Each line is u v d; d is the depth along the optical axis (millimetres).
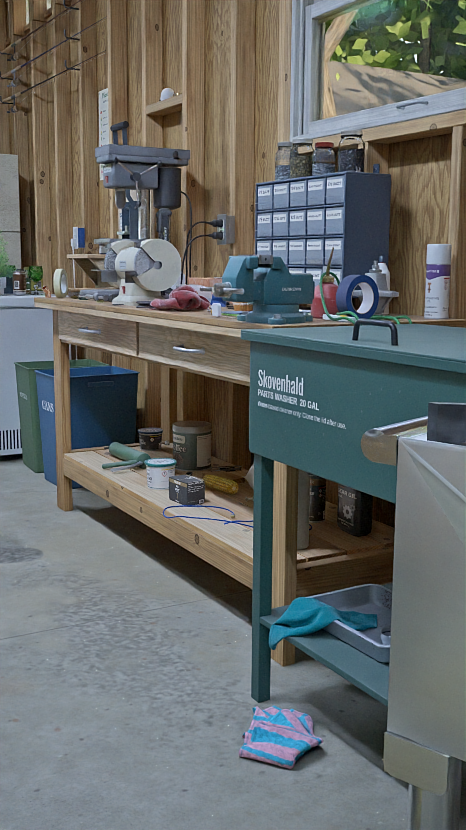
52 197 5555
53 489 4148
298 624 2036
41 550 3273
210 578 2997
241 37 3392
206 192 3852
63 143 5170
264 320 2214
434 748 648
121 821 1691
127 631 2562
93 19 4740
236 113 3429
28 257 5988
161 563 3143
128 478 3323
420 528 634
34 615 2672
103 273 3196
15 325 4601
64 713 2094
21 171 5882
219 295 2180
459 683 629
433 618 636
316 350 1787
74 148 5167
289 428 1916
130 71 4427
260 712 2036
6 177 5499
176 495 2989
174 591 2876
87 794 1776
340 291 2315
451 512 617
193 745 1960
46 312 4671
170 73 4058
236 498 3053
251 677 2170
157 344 2836
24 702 2144
